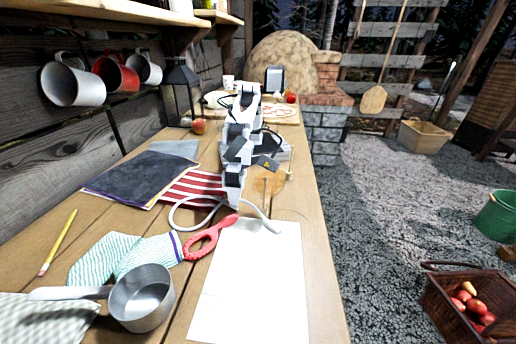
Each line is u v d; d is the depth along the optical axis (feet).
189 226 1.469
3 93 1.295
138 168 2.062
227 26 5.039
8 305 0.985
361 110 9.313
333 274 1.187
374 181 6.938
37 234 1.386
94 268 1.175
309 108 6.544
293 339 0.923
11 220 1.387
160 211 1.606
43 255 1.255
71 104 1.457
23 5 1.132
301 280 1.151
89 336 0.921
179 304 1.044
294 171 2.112
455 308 2.950
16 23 1.328
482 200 6.198
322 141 7.201
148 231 1.425
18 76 1.362
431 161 8.187
